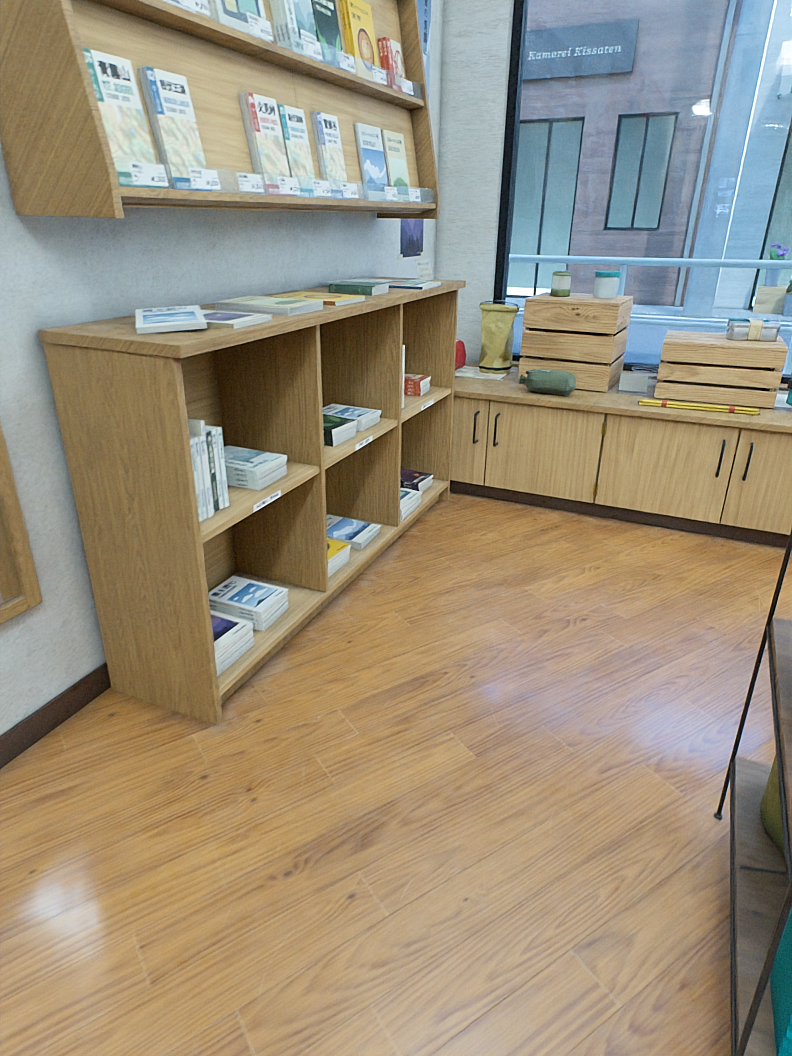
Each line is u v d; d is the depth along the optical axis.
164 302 1.643
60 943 1.110
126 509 1.429
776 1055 0.833
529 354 2.751
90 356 1.312
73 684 1.596
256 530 1.974
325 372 2.262
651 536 2.527
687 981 1.065
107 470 1.409
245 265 1.894
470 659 1.813
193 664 1.526
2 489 1.317
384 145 2.146
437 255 3.096
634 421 2.472
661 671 1.776
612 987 1.054
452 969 1.074
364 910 1.161
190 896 1.183
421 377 2.554
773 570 2.293
